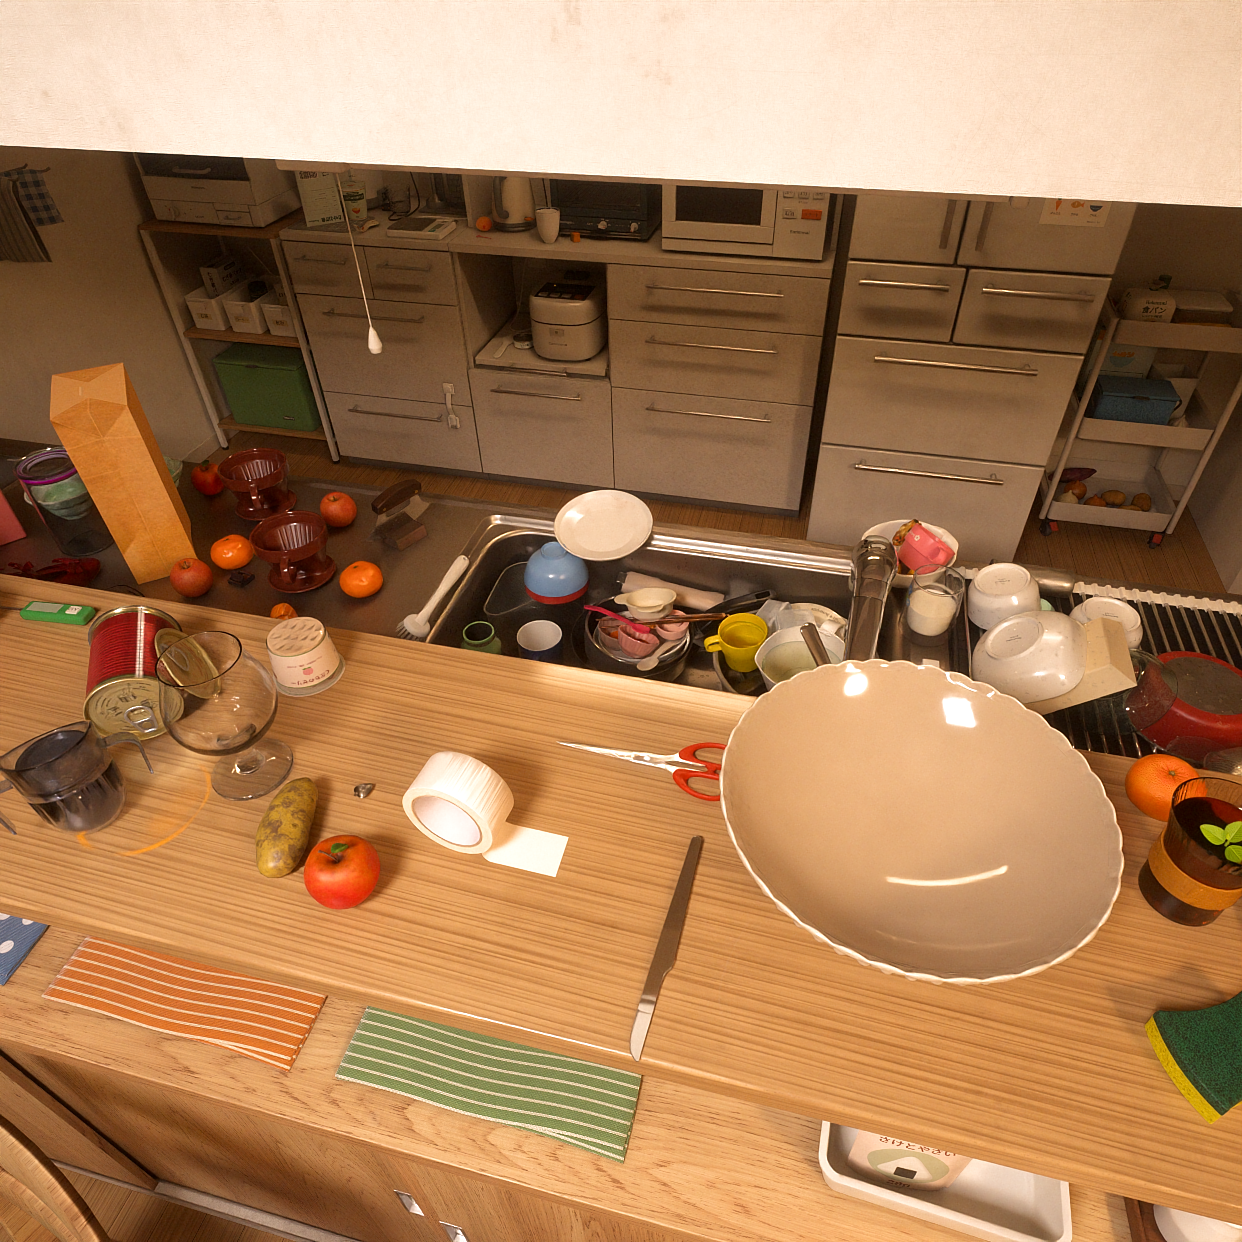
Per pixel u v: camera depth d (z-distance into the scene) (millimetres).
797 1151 792
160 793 819
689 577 1552
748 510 3094
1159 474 2994
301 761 847
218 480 1625
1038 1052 628
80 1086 1121
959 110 411
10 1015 897
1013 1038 636
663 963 679
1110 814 674
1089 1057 625
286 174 2914
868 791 783
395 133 481
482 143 473
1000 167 422
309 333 2989
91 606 1036
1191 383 2685
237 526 1568
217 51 475
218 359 3233
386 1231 1269
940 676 798
